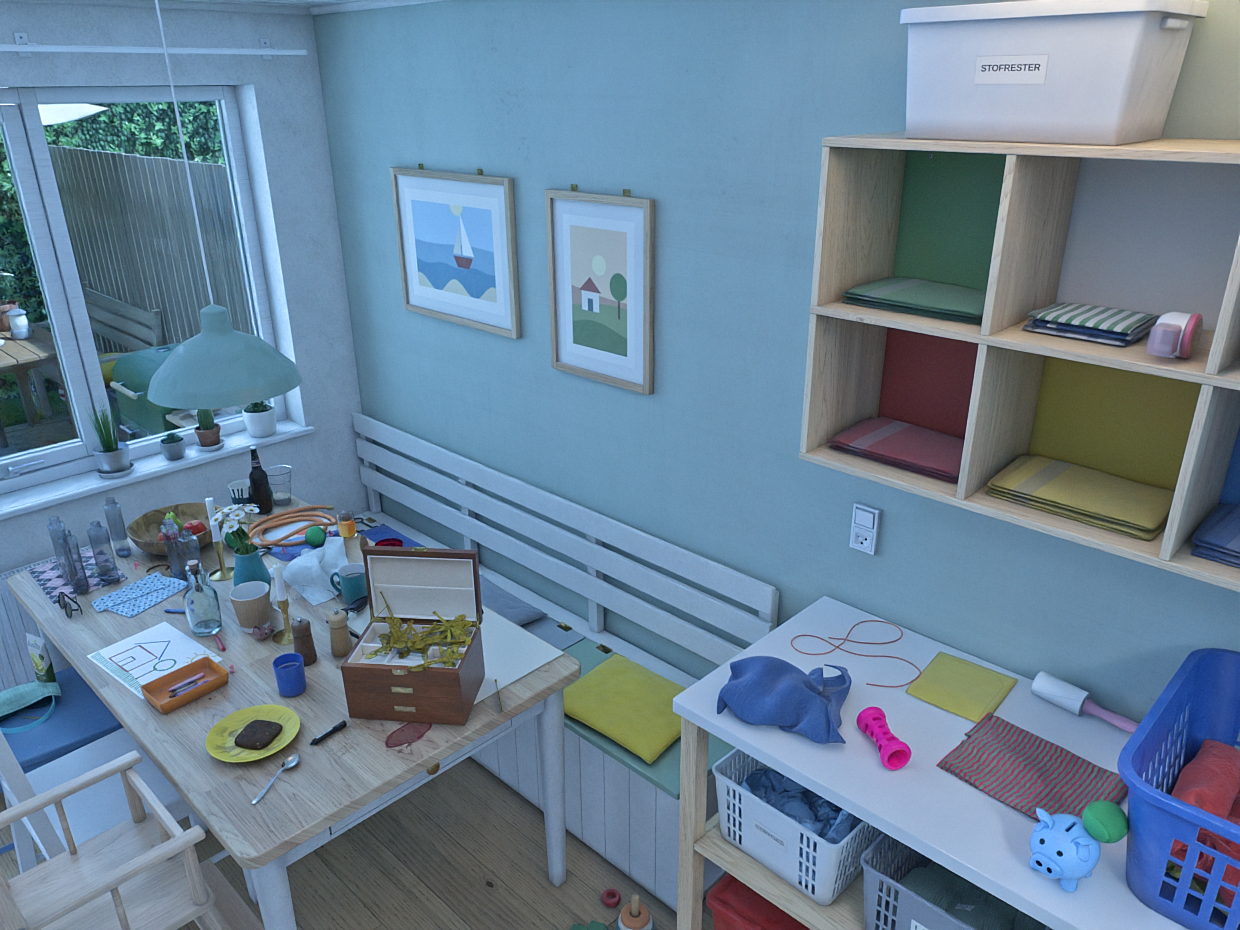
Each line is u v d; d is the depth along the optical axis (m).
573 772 2.668
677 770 2.389
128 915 1.866
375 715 2.128
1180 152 1.273
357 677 2.089
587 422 2.781
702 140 2.190
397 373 3.469
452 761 2.170
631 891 2.590
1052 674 1.956
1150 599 1.769
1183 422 1.629
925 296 1.704
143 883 1.941
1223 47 1.447
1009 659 2.017
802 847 1.880
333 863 2.694
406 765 1.990
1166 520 1.558
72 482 3.103
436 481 3.381
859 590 2.249
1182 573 1.431
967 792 1.674
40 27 2.640
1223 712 1.675
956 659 2.047
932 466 1.746
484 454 3.217
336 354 3.597
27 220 2.890
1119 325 1.474
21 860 2.415
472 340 3.073
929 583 2.104
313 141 3.303
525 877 2.639
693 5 2.100
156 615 2.566
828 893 1.884
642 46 2.234
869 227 1.815
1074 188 1.637
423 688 2.079
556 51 2.435
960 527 2.008
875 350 1.968
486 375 3.074
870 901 1.796
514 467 3.114
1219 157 1.244
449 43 2.724
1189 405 1.615
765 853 1.982
